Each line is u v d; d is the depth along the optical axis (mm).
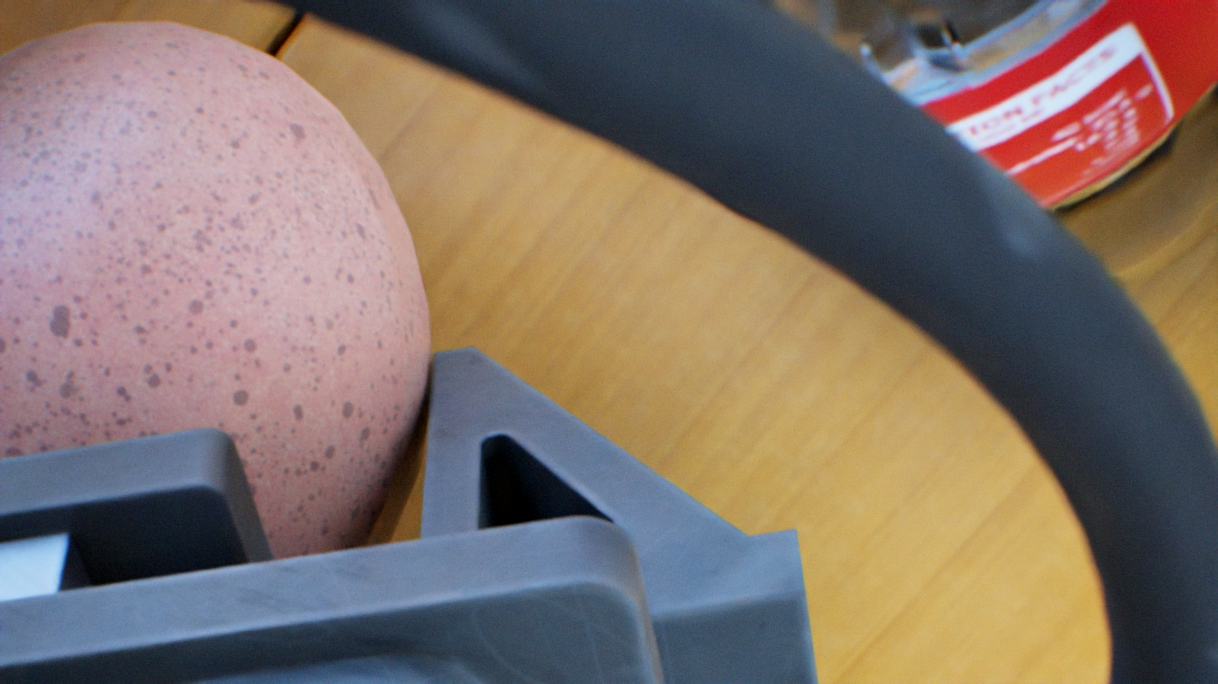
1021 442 230
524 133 241
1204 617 72
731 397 238
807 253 58
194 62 205
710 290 237
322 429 204
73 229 194
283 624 153
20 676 155
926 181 57
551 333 242
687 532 193
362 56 245
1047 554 230
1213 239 224
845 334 234
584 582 151
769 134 54
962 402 231
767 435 237
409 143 245
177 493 167
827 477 236
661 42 52
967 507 232
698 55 52
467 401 215
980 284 59
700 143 54
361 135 246
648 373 240
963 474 232
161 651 154
